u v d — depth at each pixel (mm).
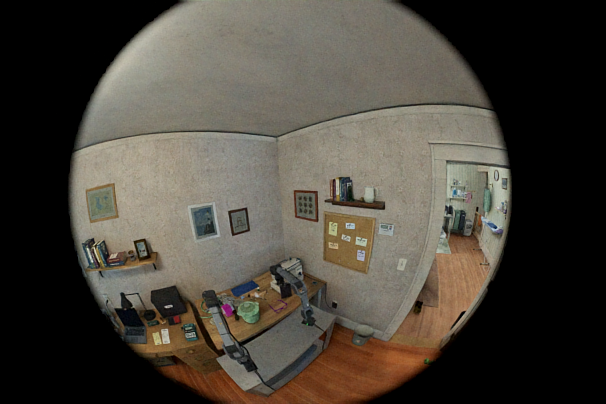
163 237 954
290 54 408
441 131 559
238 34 257
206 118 924
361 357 735
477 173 1728
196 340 570
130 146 677
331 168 1316
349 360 745
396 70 390
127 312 344
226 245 1412
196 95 582
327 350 970
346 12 155
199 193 1213
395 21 115
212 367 539
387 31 180
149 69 223
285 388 460
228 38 264
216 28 198
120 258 508
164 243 956
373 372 452
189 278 1096
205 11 105
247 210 1558
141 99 367
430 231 702
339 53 381
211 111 832
